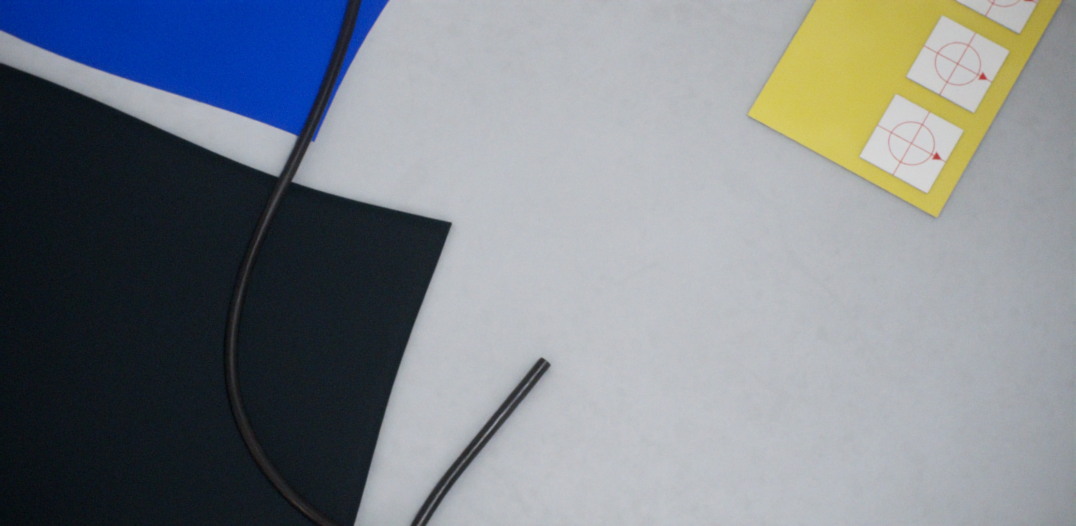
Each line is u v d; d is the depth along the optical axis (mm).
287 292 990
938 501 969
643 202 1000
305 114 1009
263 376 981
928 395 980
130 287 991
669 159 1005
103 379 981
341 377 981
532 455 975
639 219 999
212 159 1004
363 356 983
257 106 1010
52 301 990
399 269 992
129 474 972
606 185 1002
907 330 986
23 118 1009
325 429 976
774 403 979
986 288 990
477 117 1010
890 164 1001
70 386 981
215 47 1017
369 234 996
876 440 975
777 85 1011
